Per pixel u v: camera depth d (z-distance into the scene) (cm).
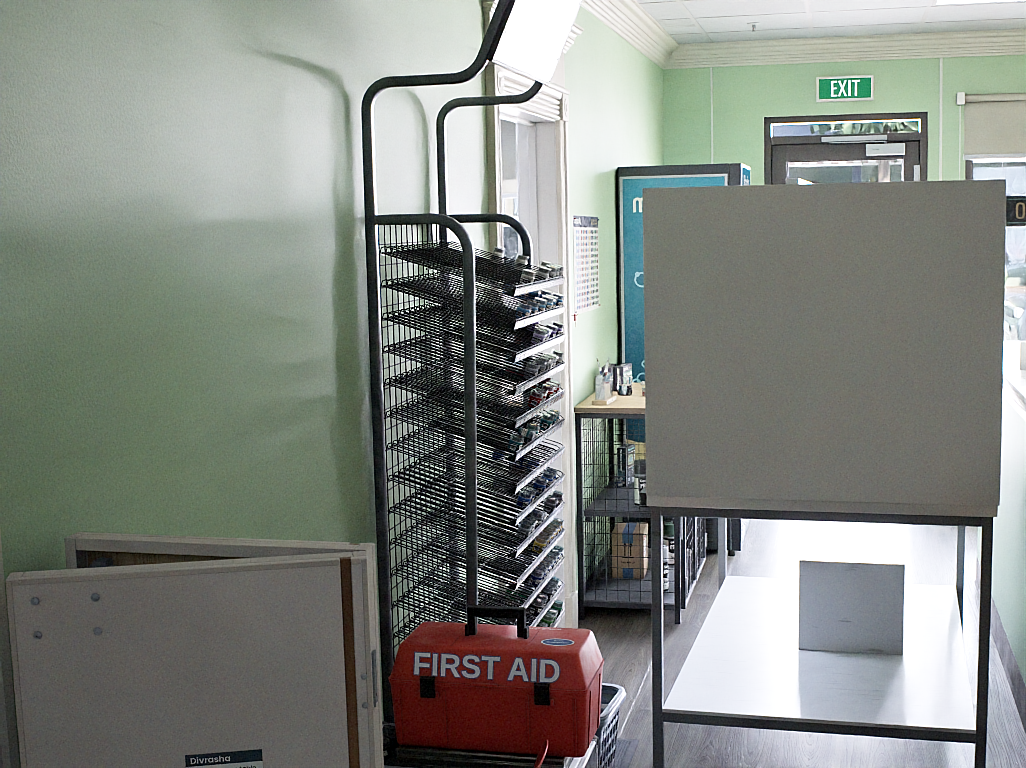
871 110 817.8
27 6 188.5
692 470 395.5
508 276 329.5
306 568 177.1
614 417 565.0
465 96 408.0
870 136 818.5
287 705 178.9
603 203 640.5
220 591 175.5
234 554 187.4
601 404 570.1
